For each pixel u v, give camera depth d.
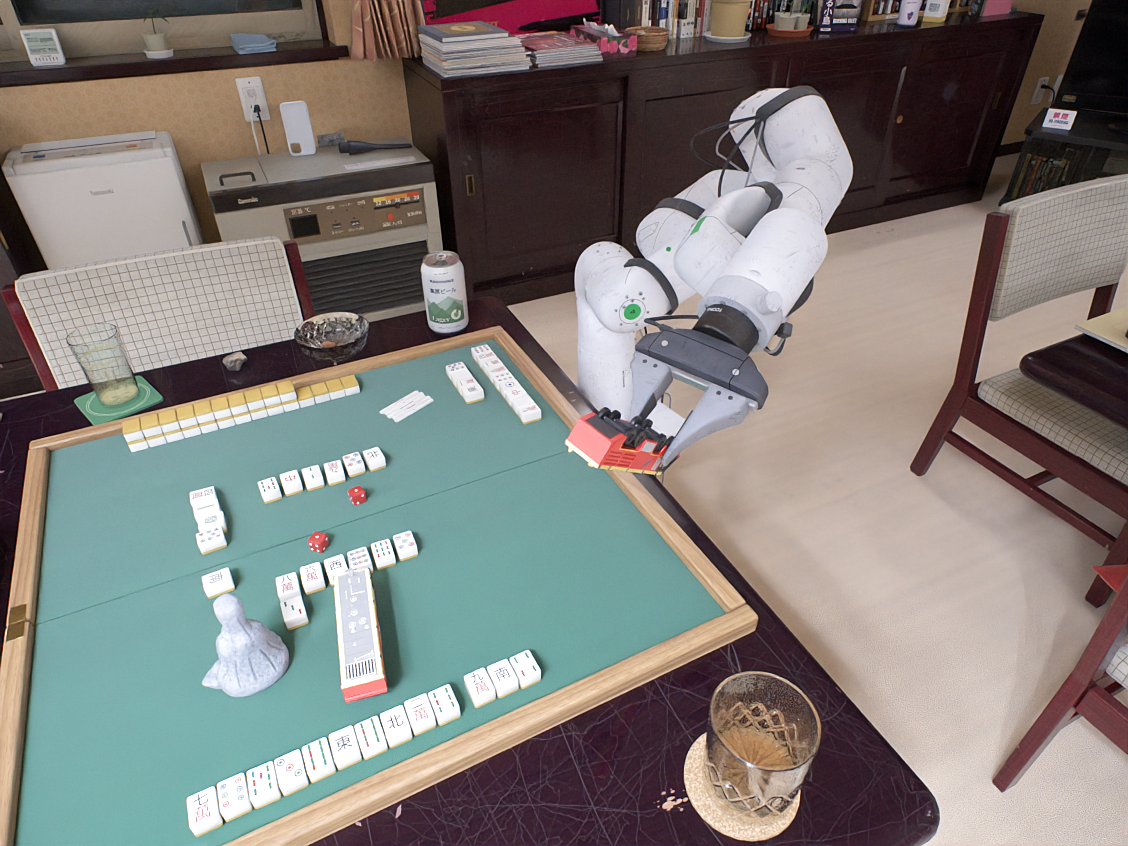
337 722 0.625
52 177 1.876
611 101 2.286
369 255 2.186
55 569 0.765
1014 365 2.174
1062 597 1.478
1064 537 1.611
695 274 0.773
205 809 0.552
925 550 1.581
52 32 1.947
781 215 0.703
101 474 0.886
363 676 0.617
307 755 0.585
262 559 0.774
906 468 1.799
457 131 2.092
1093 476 1.386
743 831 0.559
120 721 0.627
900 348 2.254
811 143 0.888
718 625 0.690
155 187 1.986
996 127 3.079
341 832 0.564
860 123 2.748
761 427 1.934
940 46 2.739
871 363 2.186
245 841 0.539
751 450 1.856
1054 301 2.497
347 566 0.766
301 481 0.874
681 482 1.759
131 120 2.087
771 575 1.525
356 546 0.788
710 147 2.516
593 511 0.829
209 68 2.101
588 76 2.174
